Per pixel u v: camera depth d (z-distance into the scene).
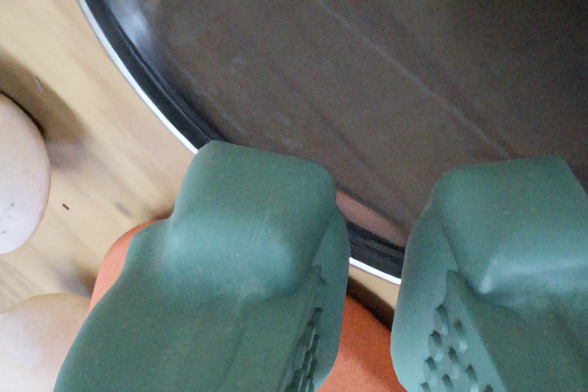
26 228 0.245
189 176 0.118
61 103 0.242
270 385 0.106
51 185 0.280
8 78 0.248
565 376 0.109
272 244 0.112
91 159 0.255
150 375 0.108
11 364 0.298
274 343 0.110
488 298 0.115
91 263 0.308
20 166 0.239
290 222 0.113
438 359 0.124
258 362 0.108
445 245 0.119
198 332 0.111
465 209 0.116
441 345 0.123
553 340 0.112
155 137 0.229
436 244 0.119
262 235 0.112
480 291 0.115
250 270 0.113
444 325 0.120
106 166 0.254
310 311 0.117
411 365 0.130
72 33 0.216
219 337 0.110
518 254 0.113
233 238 0.113
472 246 0.115
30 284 0.354
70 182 0.273
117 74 0.218
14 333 0.302
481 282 0.114
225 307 0.113
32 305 0.309
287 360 0.109
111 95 0.226
